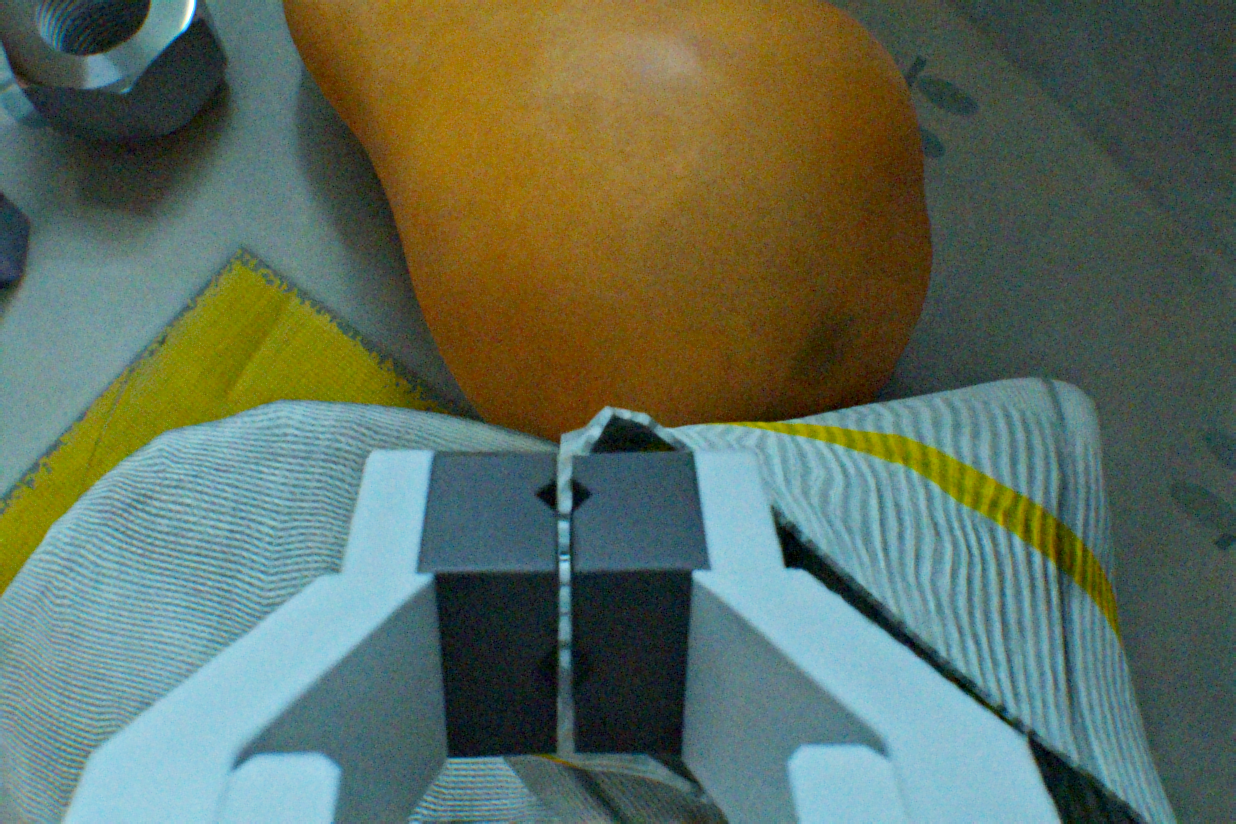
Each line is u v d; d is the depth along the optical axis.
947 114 0.208
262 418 0.141
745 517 0.091
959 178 0.204
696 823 0.148
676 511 0.092
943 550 0.124
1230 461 0.185
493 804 0.152
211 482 0.141
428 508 0.092
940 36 0.214
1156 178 0.347
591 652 0.090
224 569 0.140
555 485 0.096
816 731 0.078
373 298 0.203
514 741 0.095
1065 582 0.134
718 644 0.086
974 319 0.195
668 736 0.095
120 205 0.212
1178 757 0.171
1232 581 0.179
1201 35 0.297
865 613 0.151
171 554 0.141
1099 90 0.334
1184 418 0.187
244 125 0.216
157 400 0.198
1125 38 0.314
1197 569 0.180
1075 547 0.139
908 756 0.071
